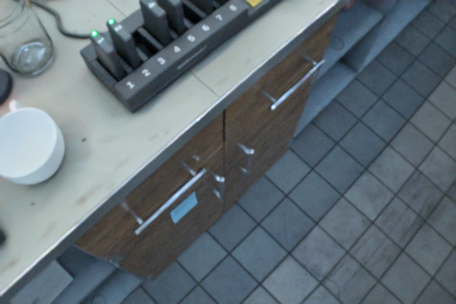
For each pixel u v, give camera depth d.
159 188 0.751
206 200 1.092
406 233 1.484
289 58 0.788
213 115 0.673
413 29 1.860
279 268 1.439
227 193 1.231
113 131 0.630
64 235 0.567
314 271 1.434
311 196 1.543
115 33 0.567
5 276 0.542
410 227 1.493
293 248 1.467
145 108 0.645
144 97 0.626
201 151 0.783
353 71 1.631
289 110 1.086
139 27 0.648
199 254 1.459
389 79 1.747
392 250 1.460
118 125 0.634
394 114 1.680
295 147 1.620
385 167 1.587
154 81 0.614
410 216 1.510
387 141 1.631
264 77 0.757
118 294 1.298
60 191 0.592
